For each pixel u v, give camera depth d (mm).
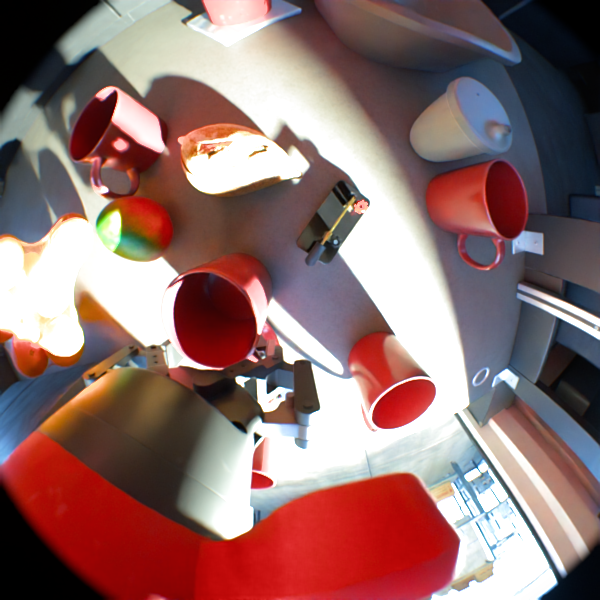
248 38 117
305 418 82
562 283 187
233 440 55
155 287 214
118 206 117
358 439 342
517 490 207
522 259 264
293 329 252
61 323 130
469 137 107
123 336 226
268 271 224
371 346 240
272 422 83
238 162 145
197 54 113
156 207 153
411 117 182
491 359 327
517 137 189
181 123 154
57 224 103
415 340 280
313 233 208
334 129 183
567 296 312
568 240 156
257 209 204
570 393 288
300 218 213
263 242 216
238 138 135
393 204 218
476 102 88
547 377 435
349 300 248
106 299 205
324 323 254
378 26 78
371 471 1493
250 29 104
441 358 300
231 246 213
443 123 120
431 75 156
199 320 187
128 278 203
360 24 84
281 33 119
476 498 1216
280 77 151
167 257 205
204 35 97
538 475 188
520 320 300
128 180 164
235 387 97
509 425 366
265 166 156
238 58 130
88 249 159
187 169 148
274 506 1664
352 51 141
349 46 133
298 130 180
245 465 54
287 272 230
